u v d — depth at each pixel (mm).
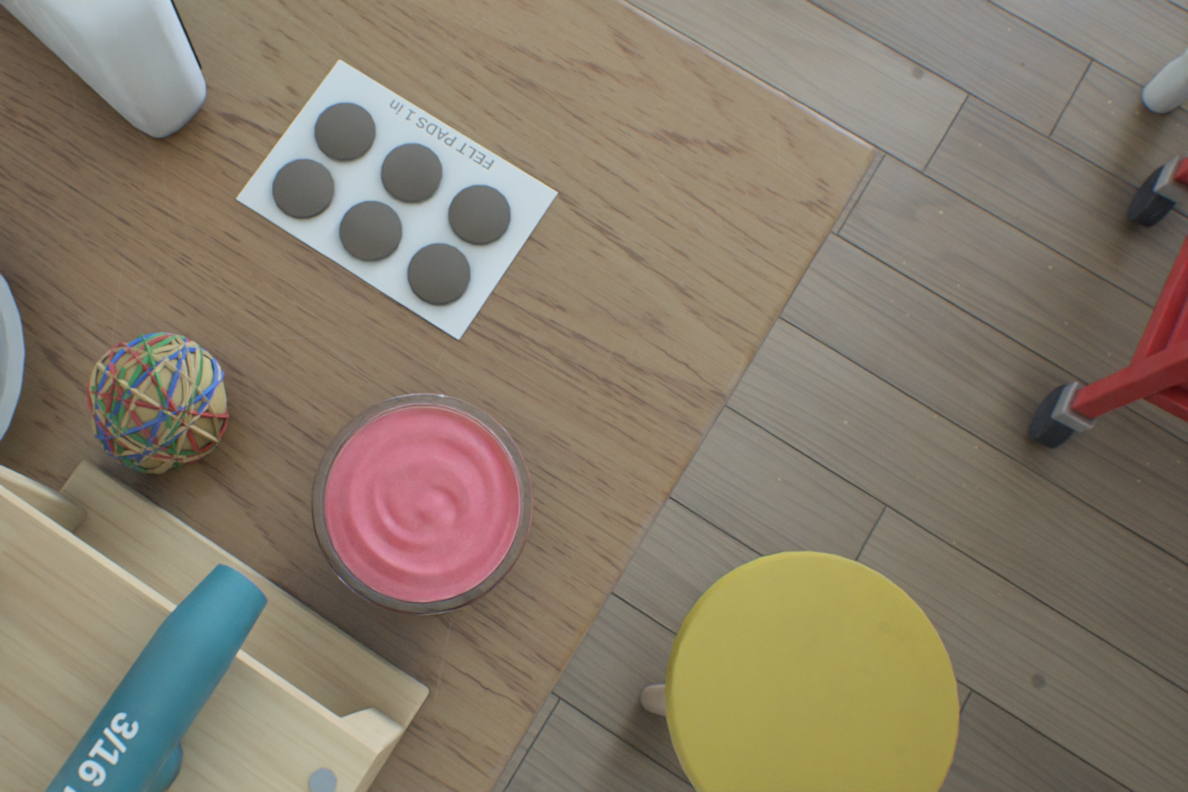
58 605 257
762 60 1359
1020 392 1272
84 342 418
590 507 407
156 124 417
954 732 942
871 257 1305
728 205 434
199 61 420
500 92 443
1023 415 1267
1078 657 1208
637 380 418
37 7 382
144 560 387
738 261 429
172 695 225
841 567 971
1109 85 1359
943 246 1310
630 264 428
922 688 950
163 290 423
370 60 445
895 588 968
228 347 418
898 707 946
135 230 428
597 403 416
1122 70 1364
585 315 423
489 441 371
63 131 436
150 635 256
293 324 421
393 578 360
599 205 433
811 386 1270
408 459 367
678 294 426
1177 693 1202
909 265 1304
